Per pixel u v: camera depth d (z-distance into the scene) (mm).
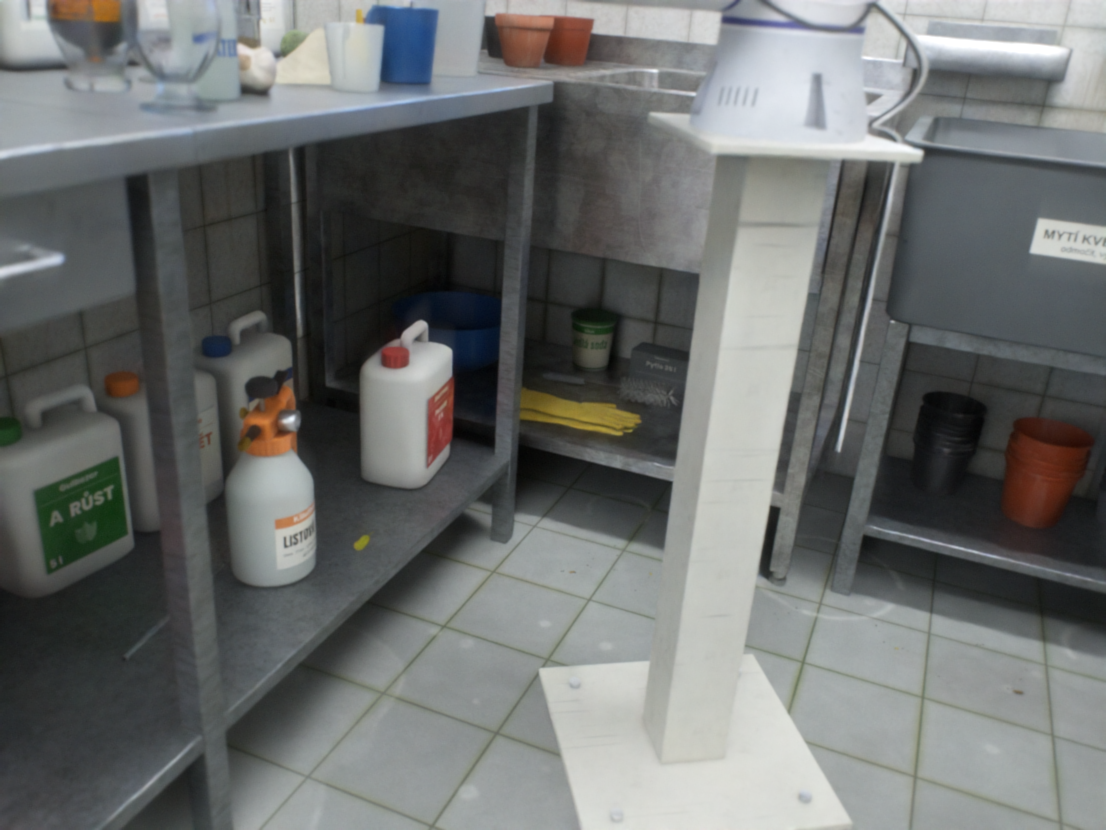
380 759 1410
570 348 2506
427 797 1350
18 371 1489
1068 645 1791
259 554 1417
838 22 1004
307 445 1895
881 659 1712
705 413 1215
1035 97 1952
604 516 2115
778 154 1006
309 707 1499
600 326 2308
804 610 1836
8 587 1383
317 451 1874
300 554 1447
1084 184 1477
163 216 921
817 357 1716
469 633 1699
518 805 1348
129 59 1379
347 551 1555
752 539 1286
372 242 2344
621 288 2438
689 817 1333
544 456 2368
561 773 1409
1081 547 1806
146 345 972
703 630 1333
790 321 1165
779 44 1011
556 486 2228
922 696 1626
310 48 1376
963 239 1573
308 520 1444
